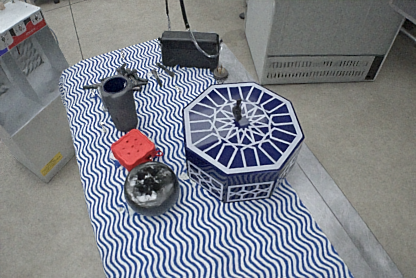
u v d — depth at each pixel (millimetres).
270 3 1690
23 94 1506
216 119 648
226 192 613
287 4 1657
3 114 1422
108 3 2904
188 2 2887
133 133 727
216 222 626
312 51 1940
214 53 877
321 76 2107
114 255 592
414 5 498
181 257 580
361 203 1580
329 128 1907
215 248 592
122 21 2678
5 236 1442
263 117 652
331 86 2153
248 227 620
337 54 1972
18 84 1444
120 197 658
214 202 655
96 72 918
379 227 1491
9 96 1442
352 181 1666
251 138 617
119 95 659
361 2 1666
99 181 694
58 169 1688
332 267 565
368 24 1791
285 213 638
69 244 1434
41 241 1436
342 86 2156
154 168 636
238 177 572
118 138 760
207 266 570
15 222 1493
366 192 1621
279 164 579
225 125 638
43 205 1560
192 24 2632
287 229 616
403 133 1886
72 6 2893
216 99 685
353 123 1935
